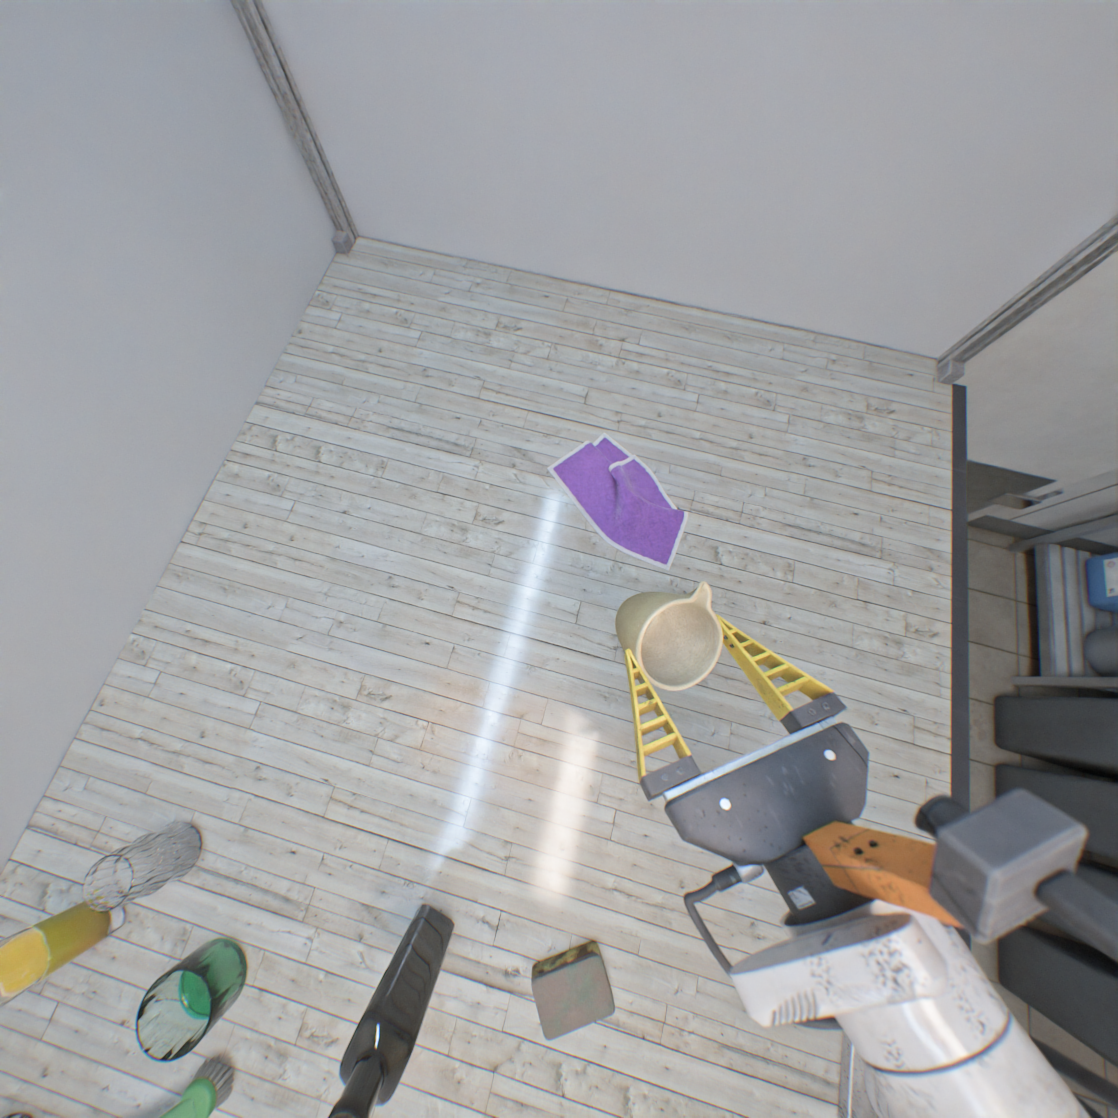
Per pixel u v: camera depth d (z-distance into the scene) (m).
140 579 0.647
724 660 0.644
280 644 0.650
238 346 0.708
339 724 0.618
